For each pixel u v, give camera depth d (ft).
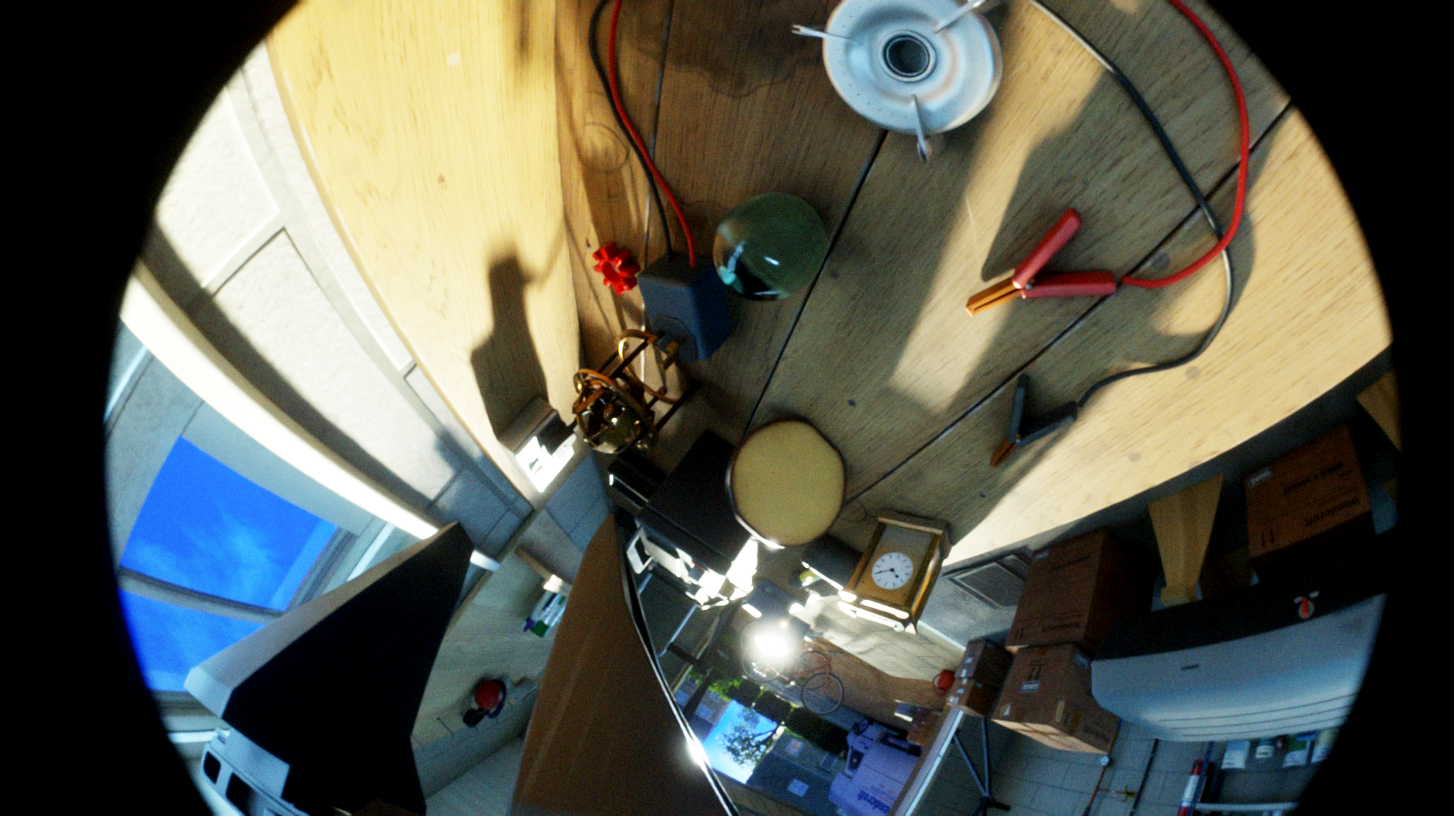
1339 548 1.341
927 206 0.695
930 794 8.894
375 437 1.168
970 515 1.357
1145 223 0.460
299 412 0.802
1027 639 4.861
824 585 2.747
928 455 1.254
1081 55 0.322
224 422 0.787
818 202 0.810
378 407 1.120
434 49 0.449
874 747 38.834
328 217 0.598
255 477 1.016
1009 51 0.384
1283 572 1.991
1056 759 7.756
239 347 0.523
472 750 4.586
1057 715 3.649
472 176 0.807
